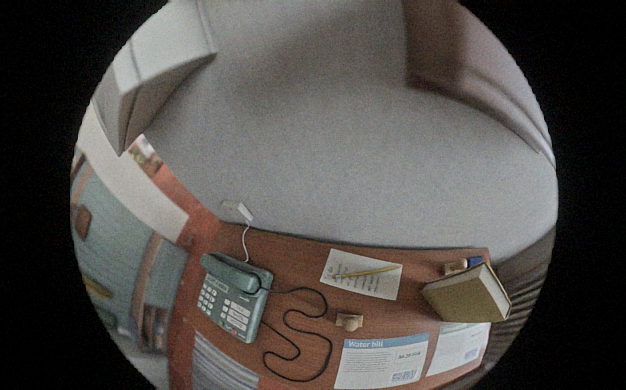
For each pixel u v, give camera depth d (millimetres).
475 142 84
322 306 271
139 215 809
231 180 261
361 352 184
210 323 249
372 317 233
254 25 54
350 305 261
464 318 104
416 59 50
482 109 50
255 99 122
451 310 141
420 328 181
